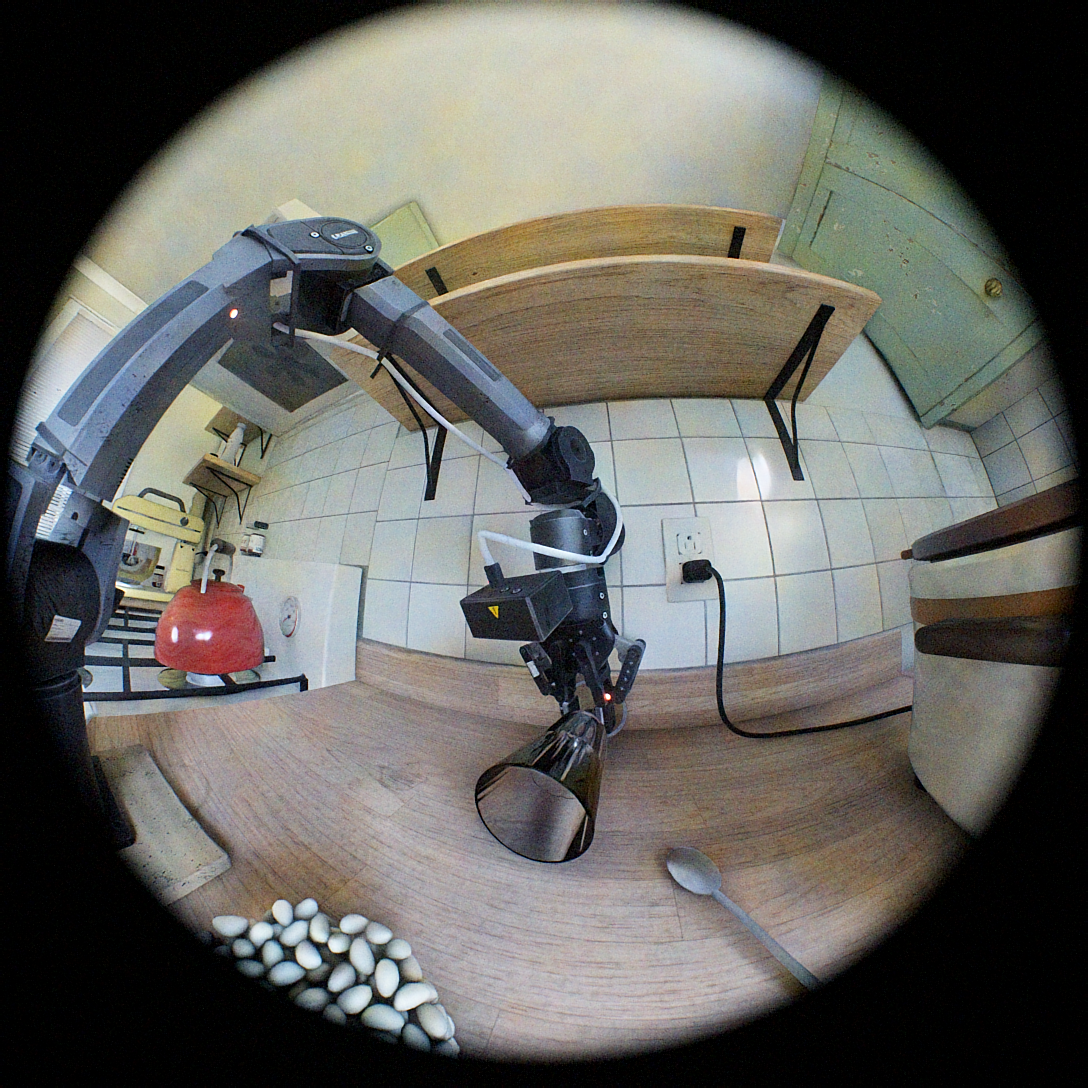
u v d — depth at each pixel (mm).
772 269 157
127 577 238
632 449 375
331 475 533
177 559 418
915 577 81
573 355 326
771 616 268
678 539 319
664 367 330
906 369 236
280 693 264
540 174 521
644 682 273
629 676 197
